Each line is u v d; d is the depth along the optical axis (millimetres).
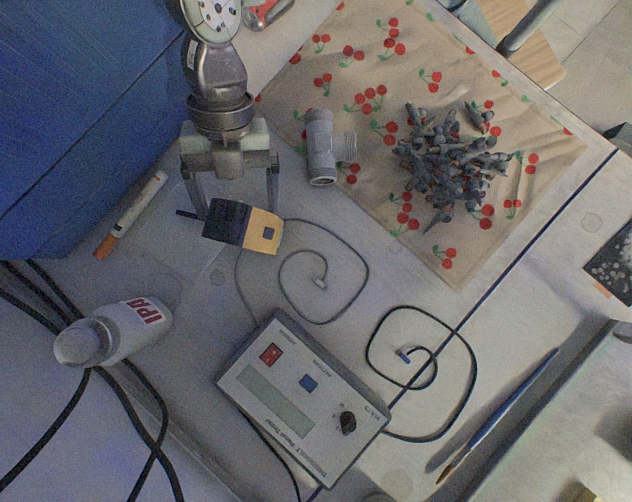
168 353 351
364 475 344
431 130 351
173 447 333
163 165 363
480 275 355
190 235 358
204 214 310
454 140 349
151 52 251
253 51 370
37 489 226
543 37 571
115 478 267
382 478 343
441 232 357
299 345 310
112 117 265
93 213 332
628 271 353
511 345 351
